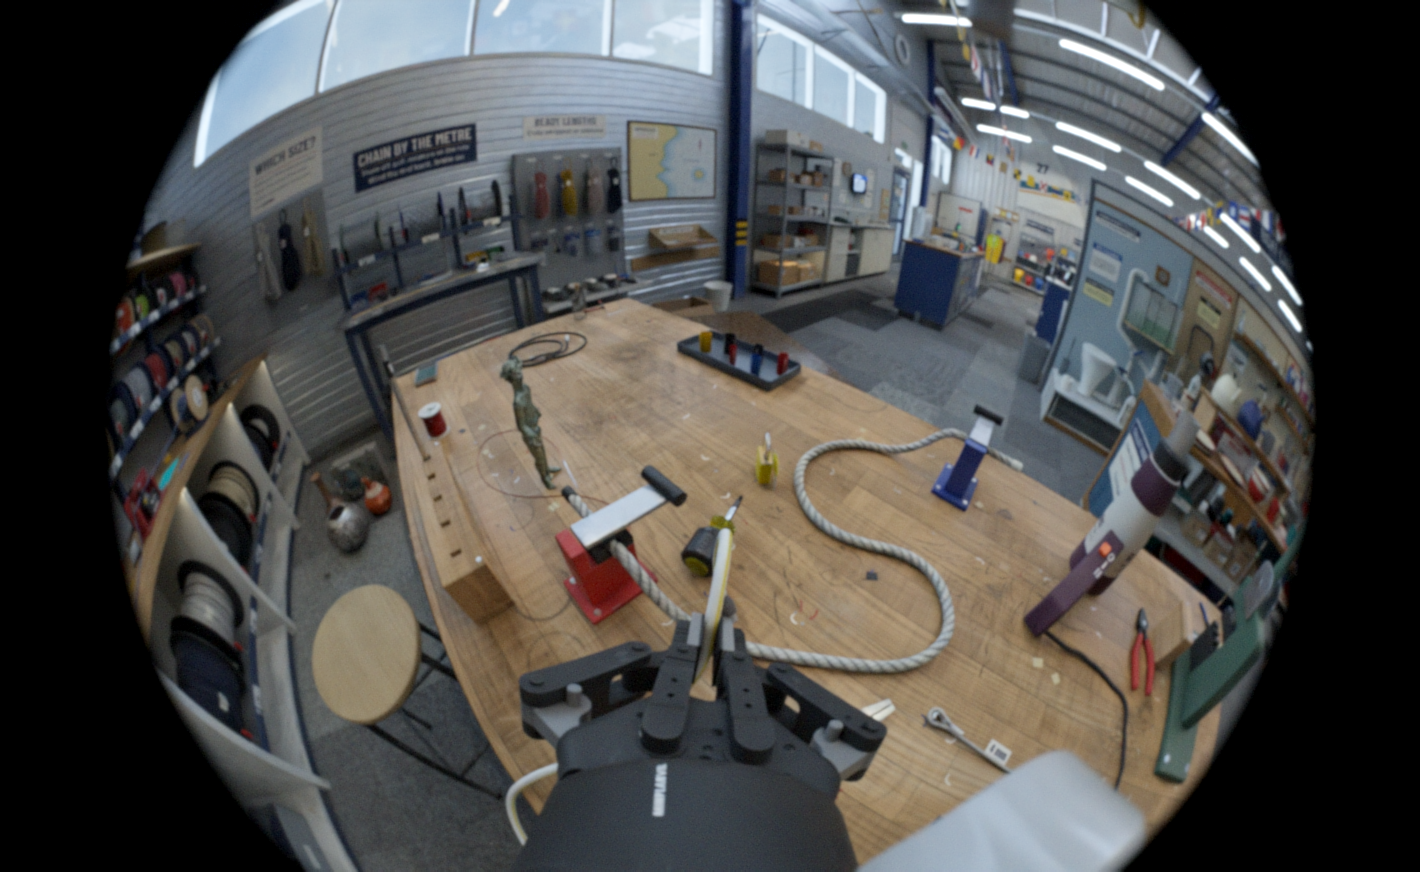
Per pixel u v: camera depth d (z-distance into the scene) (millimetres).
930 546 387
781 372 711
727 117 2961
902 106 4955
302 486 1454
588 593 309
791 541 404
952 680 251
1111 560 232
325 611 897
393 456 1781
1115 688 163
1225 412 387
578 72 1870
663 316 997
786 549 395
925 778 178
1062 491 1593
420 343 2127
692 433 566
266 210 796
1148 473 214
